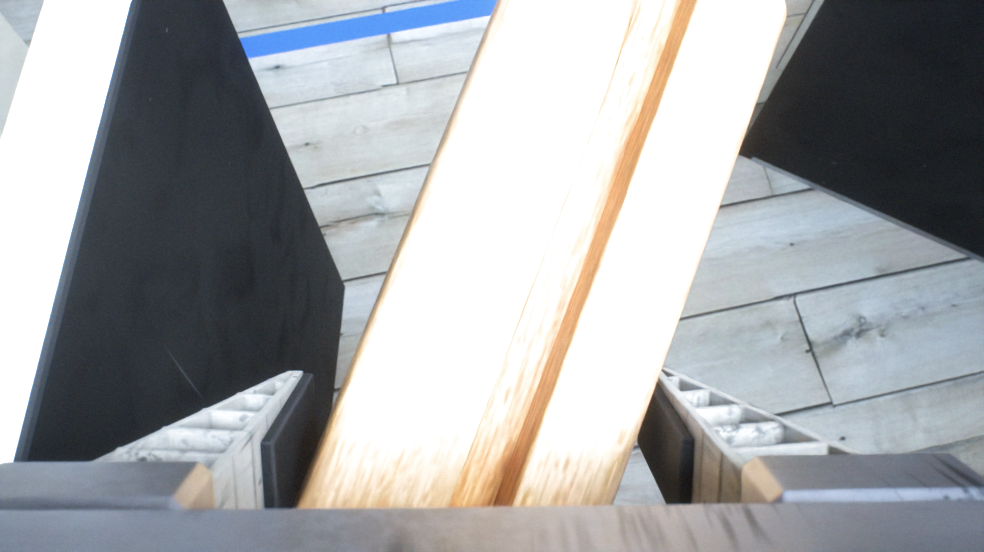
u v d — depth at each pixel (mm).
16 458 144
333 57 527
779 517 77
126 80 178
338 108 512
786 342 453
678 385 146
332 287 422
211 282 238
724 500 108
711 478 114
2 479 92
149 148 191
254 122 275
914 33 361
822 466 94
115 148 174
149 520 78
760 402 440
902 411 438
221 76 240
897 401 440
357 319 458
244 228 268
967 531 74
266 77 521
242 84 260
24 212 188
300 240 347
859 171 457
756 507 79
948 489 88
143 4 185
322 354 403
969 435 433
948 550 71
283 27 536
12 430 168
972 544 72
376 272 469
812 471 93
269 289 301
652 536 74
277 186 307
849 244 476
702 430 118
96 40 207
